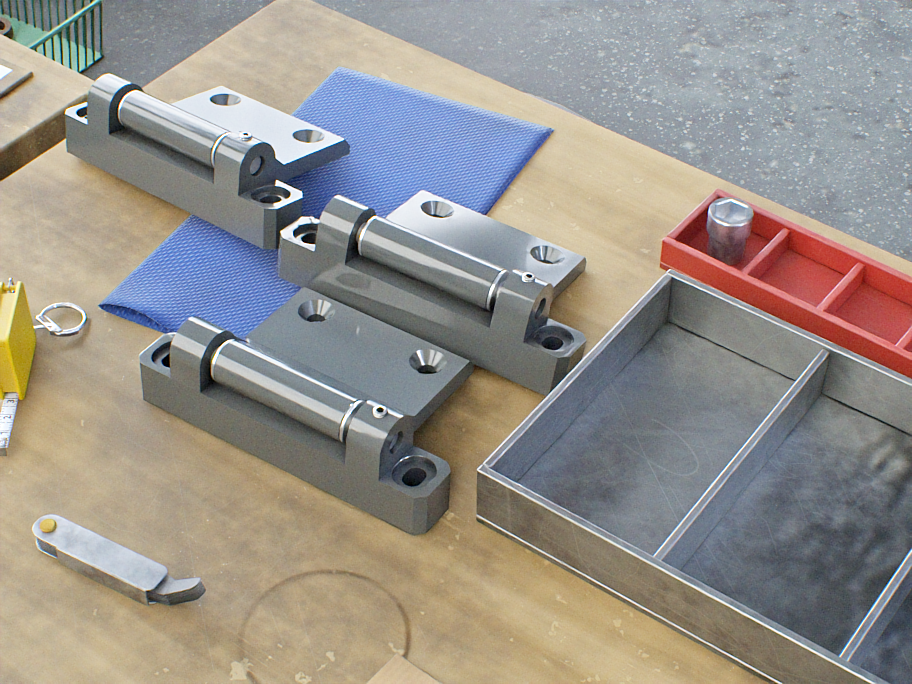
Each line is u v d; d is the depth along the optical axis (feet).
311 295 2.522
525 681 2.094
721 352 2.499
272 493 2.315
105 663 2.111
